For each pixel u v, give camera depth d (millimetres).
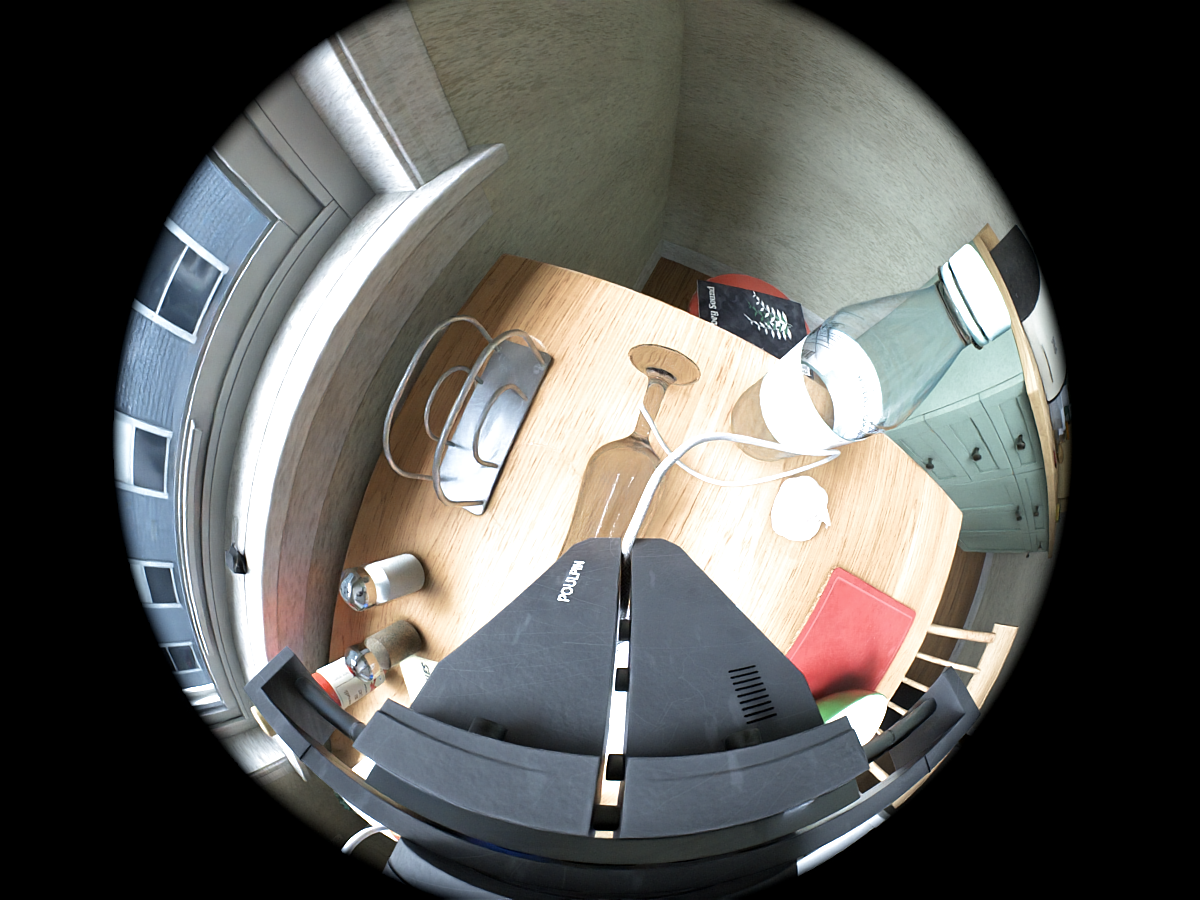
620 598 89
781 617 194
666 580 70
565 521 225
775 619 195
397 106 78
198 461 90
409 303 223
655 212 788
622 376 243
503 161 182
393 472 244
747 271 962
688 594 64
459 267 272
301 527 181
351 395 205
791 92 221
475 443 184
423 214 155
